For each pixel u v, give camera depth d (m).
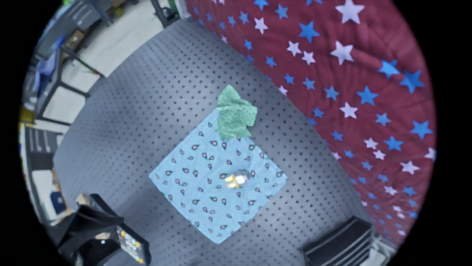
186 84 0.363
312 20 0.139
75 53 1.387
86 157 0.328
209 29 0.394
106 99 0.363
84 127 0.348
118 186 0.314
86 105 0.363
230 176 0.320
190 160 0.327
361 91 0.148
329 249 0.228
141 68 0.379
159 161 0.328
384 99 0.116
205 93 0.357
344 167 0.305
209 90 0.359
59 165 0.320
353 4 0.075
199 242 0.288
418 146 0.081
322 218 0.293
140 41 1.460
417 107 0.069
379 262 0.775
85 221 0.101
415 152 0.088
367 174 0.224
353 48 0.118
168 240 0.288
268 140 0.334
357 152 0.228
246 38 0.299
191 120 0.345
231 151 0.330
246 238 0.290
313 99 0.268
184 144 0.334
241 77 0.365
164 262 0.271
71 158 0.327
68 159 0.326
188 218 0.301
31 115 1.192
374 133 0.162
